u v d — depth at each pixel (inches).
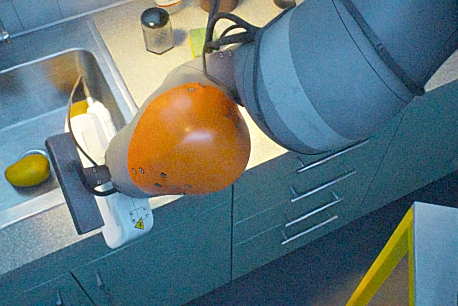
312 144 17.15
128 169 22.92
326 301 69.23
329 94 15.28
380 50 14.17
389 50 14.87
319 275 71.38
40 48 46.95
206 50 21.86
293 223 53.93
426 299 33.72
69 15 49.15
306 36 15.46
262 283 70.65
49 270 40.21
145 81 44.74
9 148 48.52
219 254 55.36
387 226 75.93
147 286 52.63
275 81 16.16
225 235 51.96
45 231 36.18
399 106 16.00
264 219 53.66
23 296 41.50
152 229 43.17
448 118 56.43
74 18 49.50
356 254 73.27
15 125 50.11
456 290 34.09
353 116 15.55
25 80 47.04
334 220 65.59
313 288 70.28
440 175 72.98
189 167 20.26
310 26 15.49
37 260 35.10
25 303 42.62
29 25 47.91
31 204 37.35
